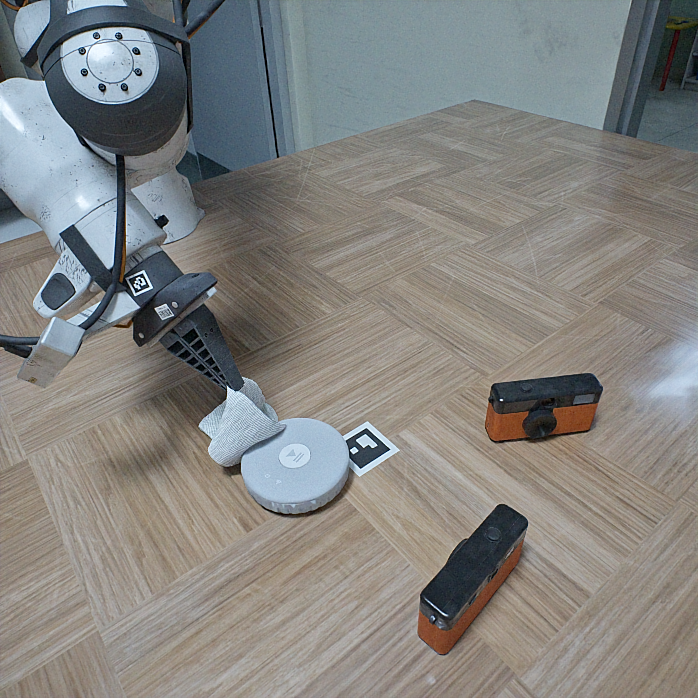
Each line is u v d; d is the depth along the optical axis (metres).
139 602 0.471
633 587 0.461
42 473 0.589
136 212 0.485
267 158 2.657
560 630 0.437
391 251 0.936
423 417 0.628
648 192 1.077
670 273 0.842
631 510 0.519
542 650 0.426
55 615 0.465
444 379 0.677
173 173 0.972
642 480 0.546
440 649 0.418
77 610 0.468
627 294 0.803
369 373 0.692
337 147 1.365
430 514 0.527
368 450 0.593
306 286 0.861
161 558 0.504
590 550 0.490
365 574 0.483
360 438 0.608
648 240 0.926
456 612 0.389
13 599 0.478
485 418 0.622
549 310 0.780
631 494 0.533
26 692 0.418
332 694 0.408
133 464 0.593
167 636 0.448
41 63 0.390
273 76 2.367
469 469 0.567
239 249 0.968
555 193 1.091
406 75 1.915
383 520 0.525
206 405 0.661
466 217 1.025
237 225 1.044
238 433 0.538
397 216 1.041
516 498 0.537
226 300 0.840
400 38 1.865
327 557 0.497
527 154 1.268
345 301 0.823
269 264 0.921
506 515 0.448
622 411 0.621
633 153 1.245
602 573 0.472
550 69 1.487
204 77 2.830
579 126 1.411
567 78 1.460
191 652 0.437
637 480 0.546
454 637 0.417
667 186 1.095
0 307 0.856
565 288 0.823
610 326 0.745
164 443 0.615
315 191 1.154
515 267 0.876
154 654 0.437
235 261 0.934
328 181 1.194
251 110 2.585
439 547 0.500
